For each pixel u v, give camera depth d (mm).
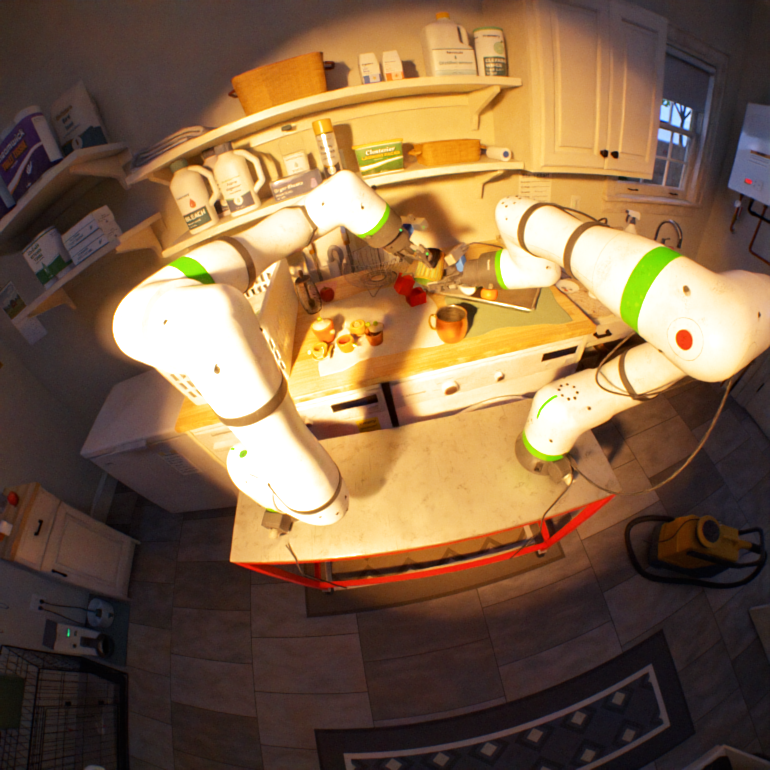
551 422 570
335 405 907
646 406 1631
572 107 661
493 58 602
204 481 1406
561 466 641
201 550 1519
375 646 1092
